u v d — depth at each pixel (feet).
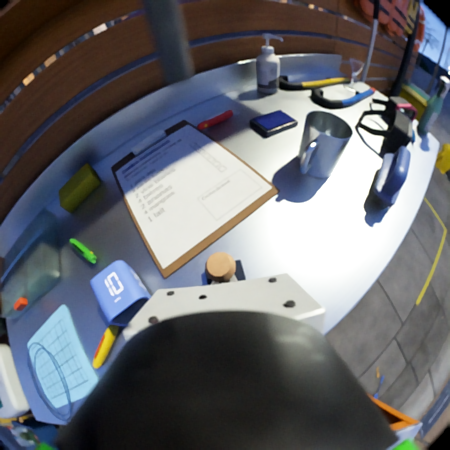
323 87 1.389
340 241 0.729
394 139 0.772
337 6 0.685
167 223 0.903
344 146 0.655
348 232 0.737
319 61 1.450
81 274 0.880
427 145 0.871
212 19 0.824
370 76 2.123
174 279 0.790
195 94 1.337
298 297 0.297
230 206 0.884
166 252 0.835
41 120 0.790
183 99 1.325
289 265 0.732
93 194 1.149
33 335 0.728
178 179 1.019
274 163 0.981
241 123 1.194
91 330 0.726
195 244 0.829
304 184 0.890
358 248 0.695
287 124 1.062
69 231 1.046
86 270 0.885
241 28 0.970
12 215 1.002
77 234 1.016
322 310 0.238
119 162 1.224
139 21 0.631
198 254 0.823
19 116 0.616
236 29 0.970
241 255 0.789
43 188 1.120
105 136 1.203
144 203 0.988
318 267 0.703
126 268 0.675
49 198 1.229
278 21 0.951
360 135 1.003
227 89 1.432
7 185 0.871
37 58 0.402
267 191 0.891
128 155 1.238
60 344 0.685
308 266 0.714
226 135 1.153
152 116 1.311
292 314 0.249
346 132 0.694
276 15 0.880
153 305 0.357
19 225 1.125
